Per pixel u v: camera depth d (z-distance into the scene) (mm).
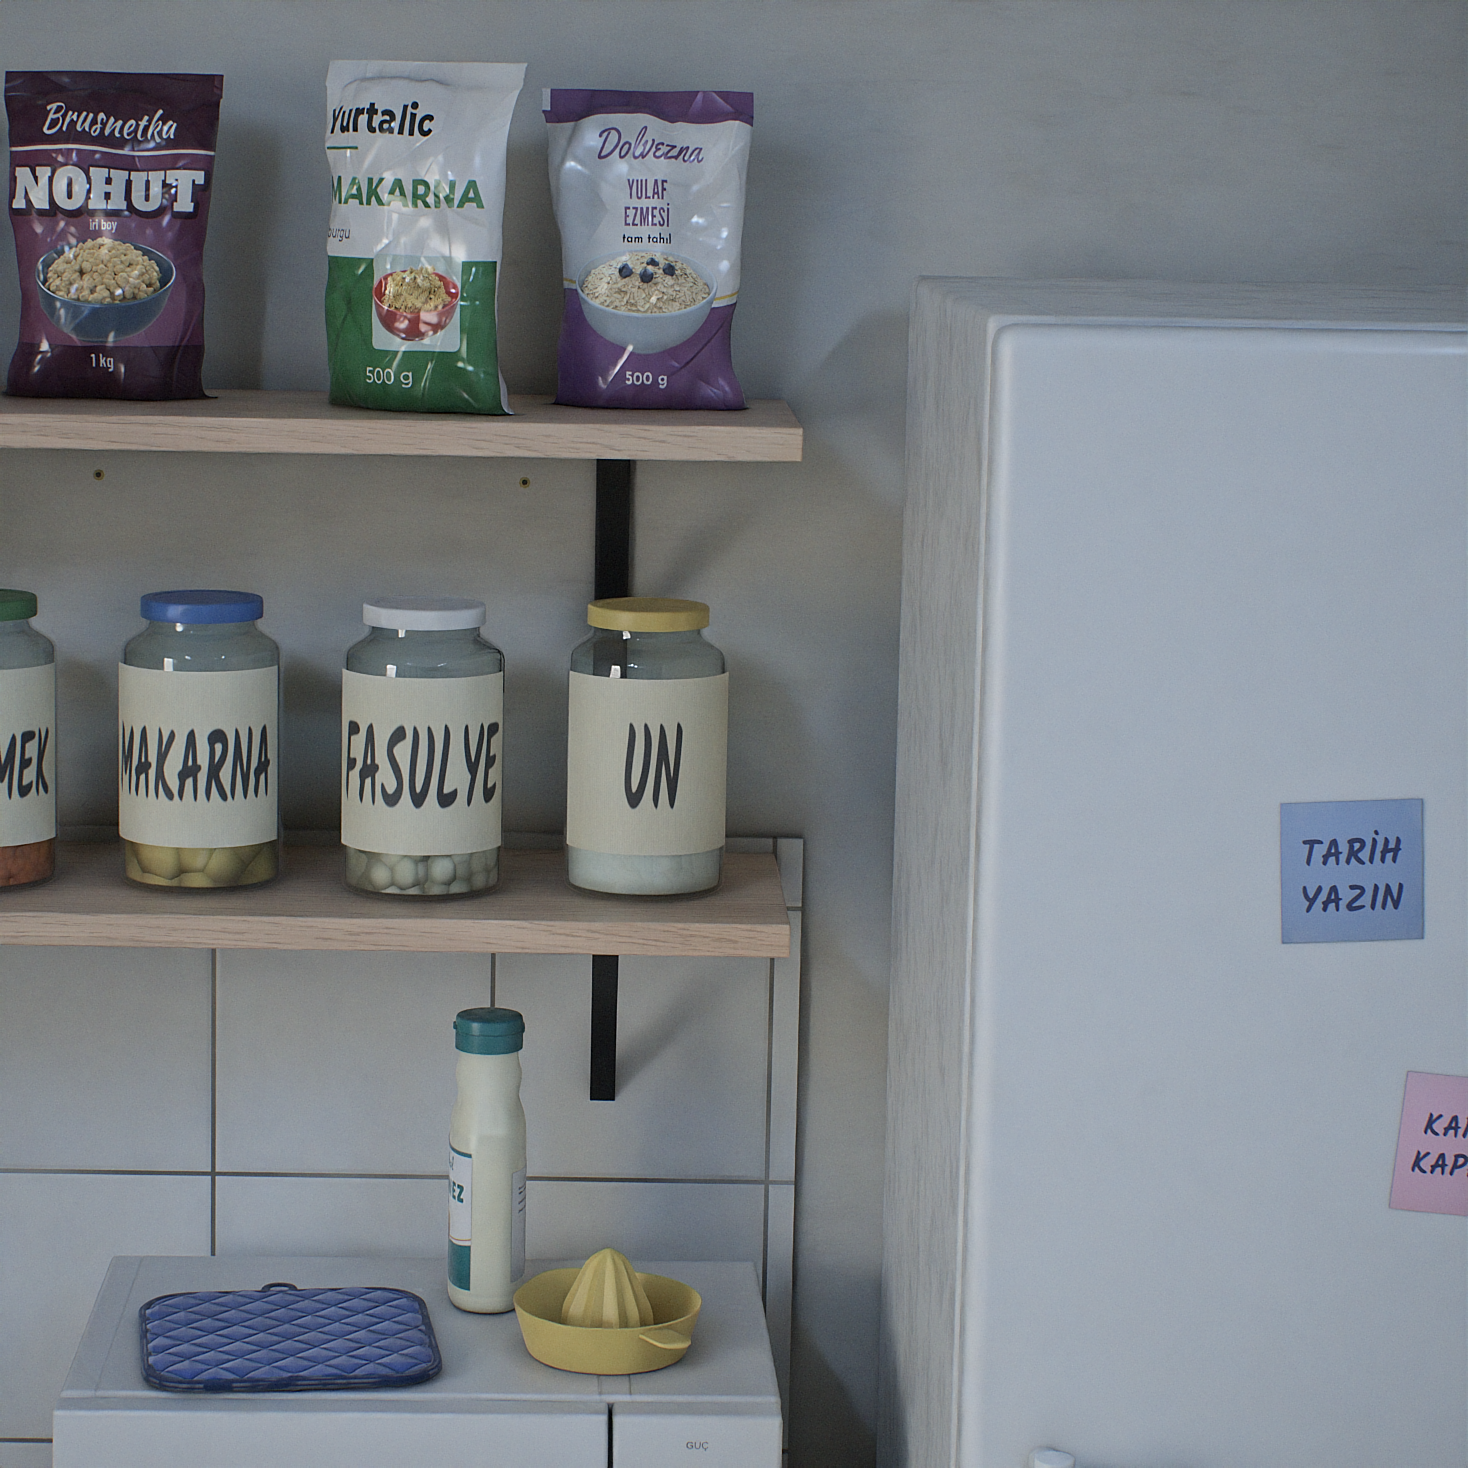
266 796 2508
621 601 2540
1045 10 2597
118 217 2475
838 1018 2704
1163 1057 2037
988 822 2020
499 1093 2513
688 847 2497
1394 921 2025
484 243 2418
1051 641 2002
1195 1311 2059
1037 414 1984
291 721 2669
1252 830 2018
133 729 2494
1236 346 1980
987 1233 2052
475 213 2412
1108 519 1993
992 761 2014
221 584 2654
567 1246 2719
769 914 2467
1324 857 2020
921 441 2442
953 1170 2145
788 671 2666
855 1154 2720
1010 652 2003
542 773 2676
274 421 2385
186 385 2516
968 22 2598
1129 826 2018
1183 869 2021
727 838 2675
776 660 2665
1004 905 2024
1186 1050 2036
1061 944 2027
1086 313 2065
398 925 2435
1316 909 2024
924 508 2411
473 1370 2411
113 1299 2542
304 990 2690
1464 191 2618
